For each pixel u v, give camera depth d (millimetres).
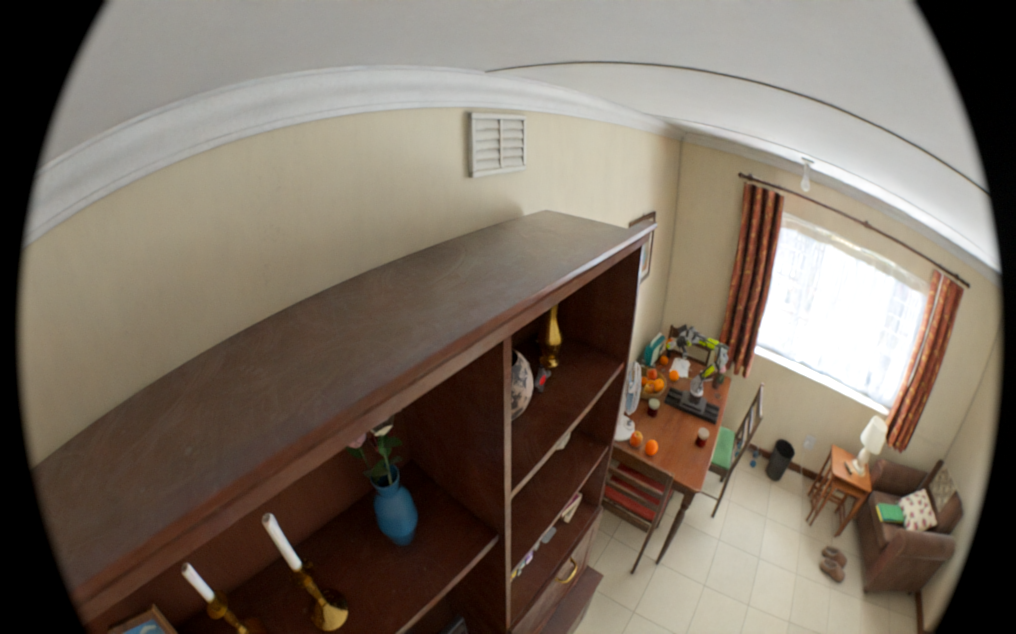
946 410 1106
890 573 1035
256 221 489
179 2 92
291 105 458
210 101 316
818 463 2259
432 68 615
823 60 191
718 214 2444
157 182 307
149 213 309
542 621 1231
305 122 505
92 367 250
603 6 276
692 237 2667
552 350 1021
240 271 486
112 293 274
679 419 2114
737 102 609
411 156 722
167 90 211
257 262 511
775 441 2572
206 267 427
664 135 2048
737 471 2607
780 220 1940
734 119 902
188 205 370
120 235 269
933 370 1141
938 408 1183
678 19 262
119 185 243
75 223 185
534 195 1115
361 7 246
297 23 232
